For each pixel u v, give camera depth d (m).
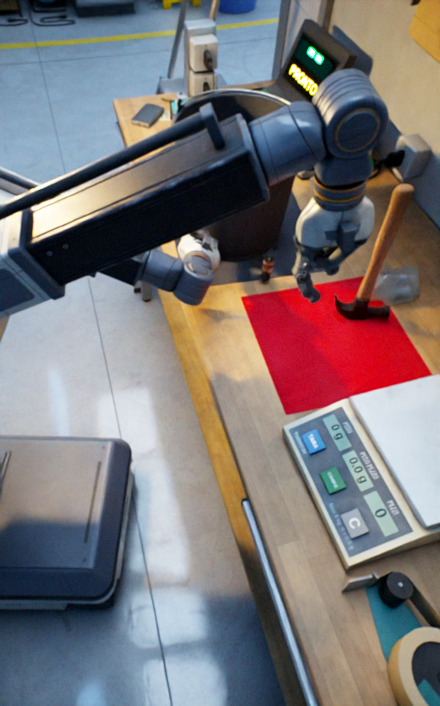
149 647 1.583
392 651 0.776
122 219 0.578
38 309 2.382
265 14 4.306
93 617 1.628
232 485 1.610
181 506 1.836
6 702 1.511
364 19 1.526
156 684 1.531
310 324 1.166
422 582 0.847
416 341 1.142
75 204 0.602
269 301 1.207
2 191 0.900
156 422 2.036
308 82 1.591
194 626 1.616
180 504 1.840
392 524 0.838
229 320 1.171
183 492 1.866
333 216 0.619
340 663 0.779
